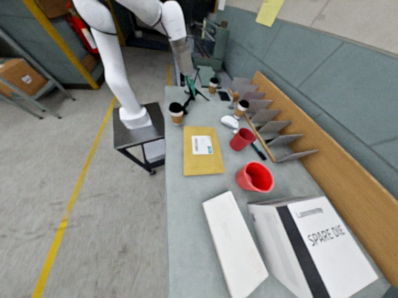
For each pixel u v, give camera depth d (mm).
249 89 713
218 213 286
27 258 631
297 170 469
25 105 1234
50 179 881
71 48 1224
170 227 276
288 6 501
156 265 727
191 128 477
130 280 668
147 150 877
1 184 797
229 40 1043
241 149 449
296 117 499
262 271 236
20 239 667
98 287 628
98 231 765
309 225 226
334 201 399
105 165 1030
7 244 643
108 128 1271
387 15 270
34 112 1204
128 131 556
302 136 483
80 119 1269
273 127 537
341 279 183
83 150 1069
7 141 976
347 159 355
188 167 367
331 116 407
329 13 374
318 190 430
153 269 714
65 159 990
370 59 307
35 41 1052
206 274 240
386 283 292
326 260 195
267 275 234
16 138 1008
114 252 723
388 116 291
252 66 783
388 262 293
